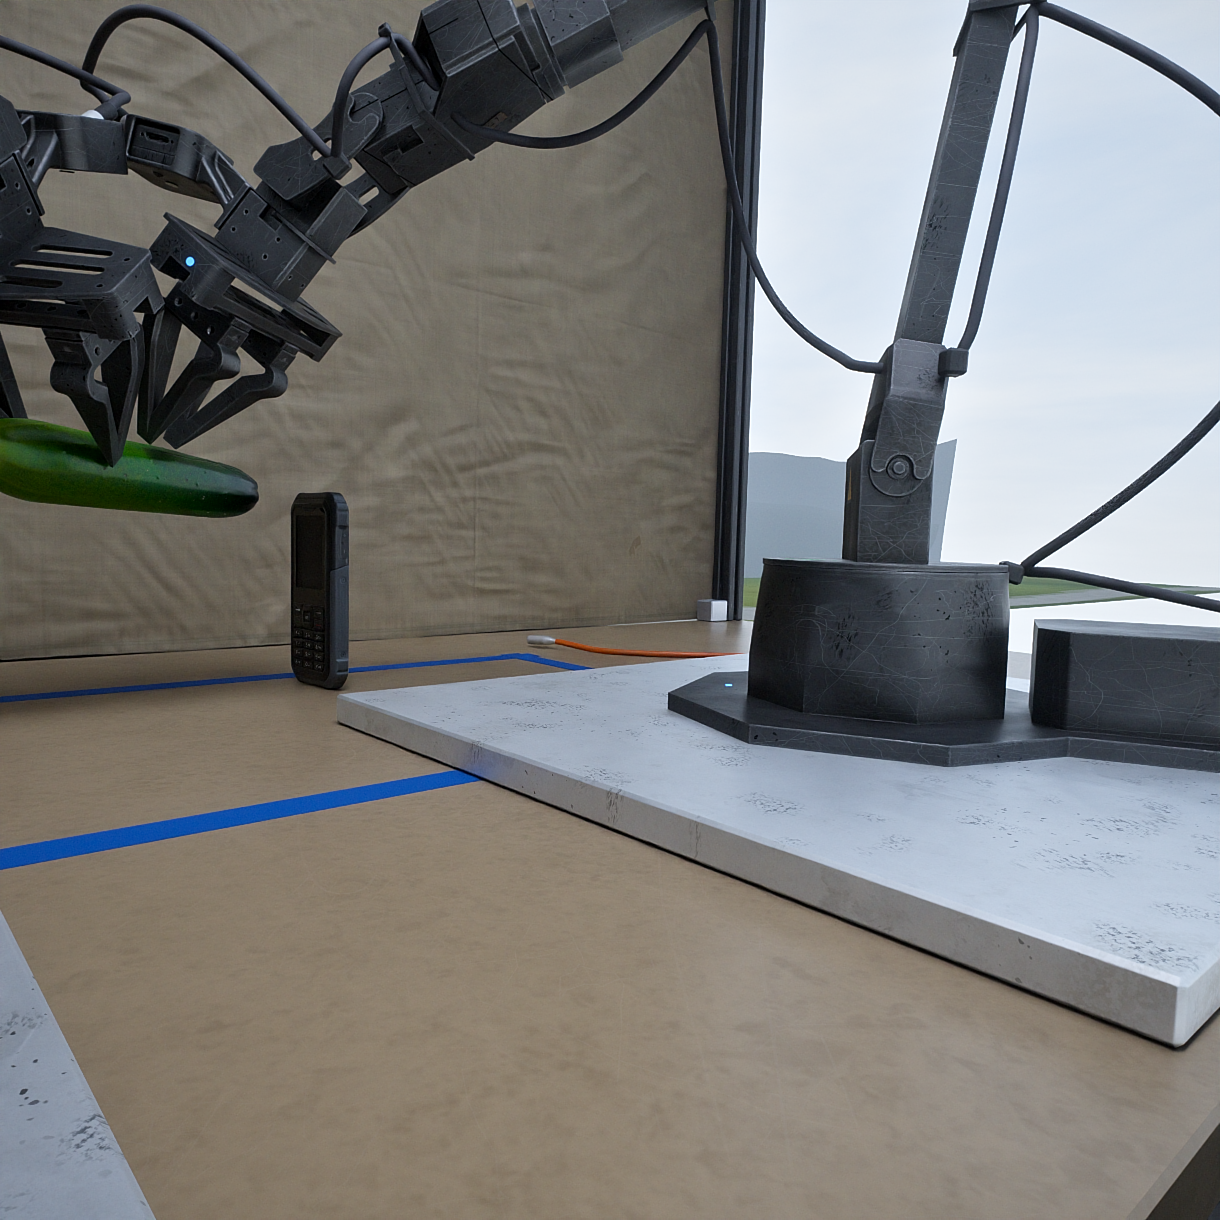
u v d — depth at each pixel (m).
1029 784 0.354
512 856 0.306
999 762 0.388
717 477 1.197
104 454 0.493
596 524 1.076
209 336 0.489
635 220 1.077
